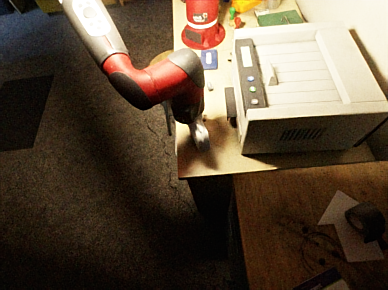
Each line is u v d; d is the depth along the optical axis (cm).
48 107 191.6
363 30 69.9
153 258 127.5
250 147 67.5
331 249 42.9
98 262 129.0
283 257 42.9
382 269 40.6
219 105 83.2
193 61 49.8
